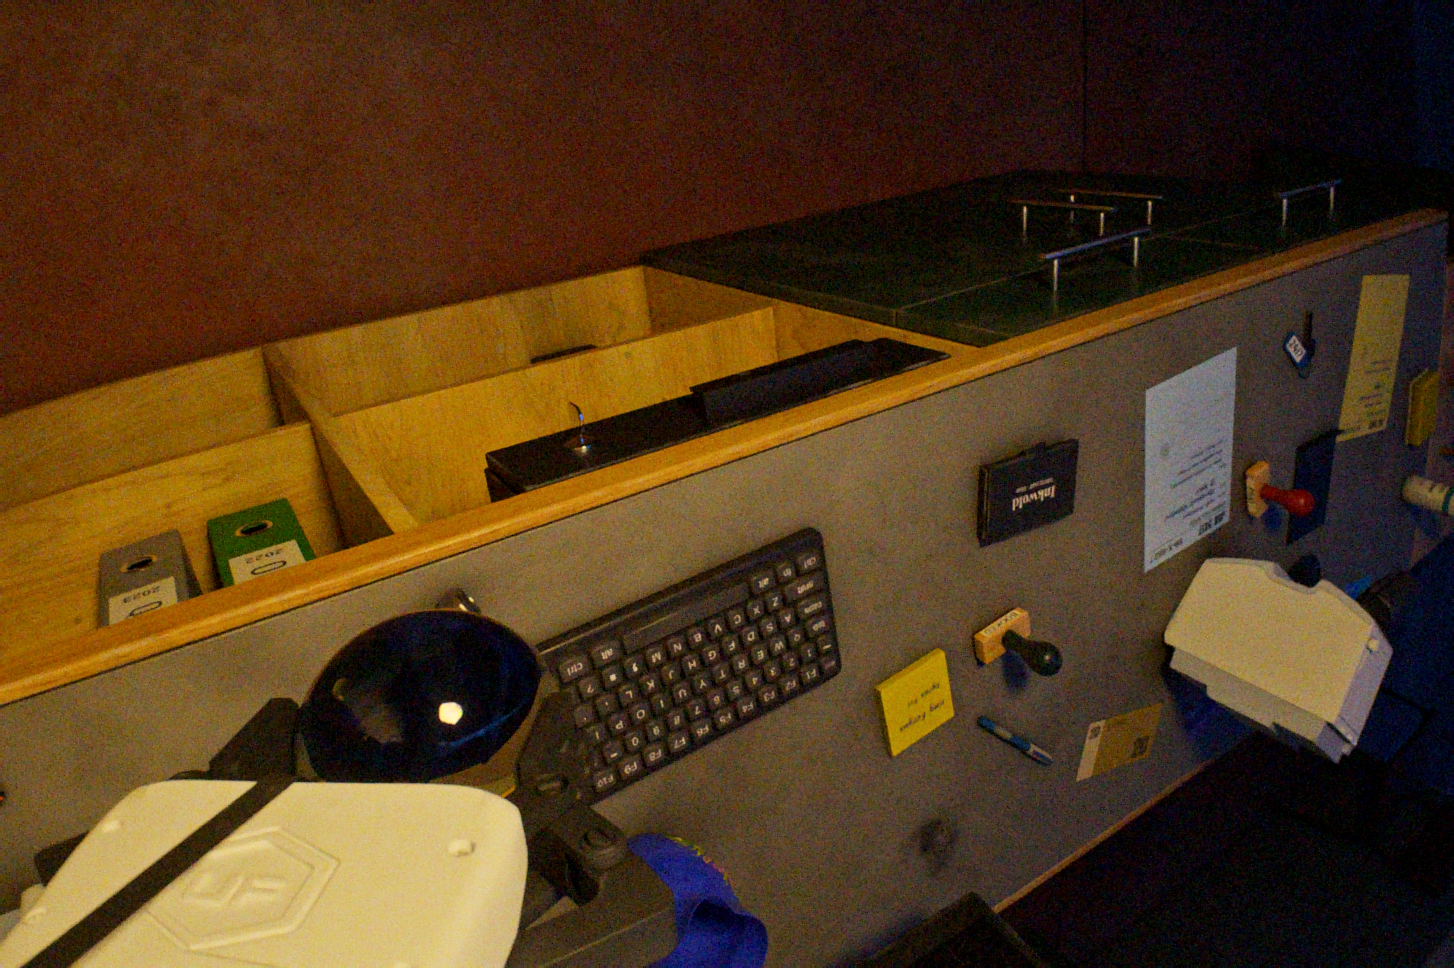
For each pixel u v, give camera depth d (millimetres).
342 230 1389
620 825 757
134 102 1202
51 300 1212
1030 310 970
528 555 652
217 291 1325
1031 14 1943
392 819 206
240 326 1353
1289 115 2502
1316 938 3028
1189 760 1215
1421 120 2963
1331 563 1284
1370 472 1280
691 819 795
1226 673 1025
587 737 274
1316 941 3015
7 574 859
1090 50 2054
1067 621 993
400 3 1346
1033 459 873
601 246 1599
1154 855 3202
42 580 880
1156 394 966
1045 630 978
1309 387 1125
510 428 1092
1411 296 1227
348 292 1416
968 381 828
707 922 763
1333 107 2617
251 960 162
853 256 1318
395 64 1365
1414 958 2820
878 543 822
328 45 1313
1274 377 1077
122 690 538
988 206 1562
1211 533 1093
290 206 1345
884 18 1766
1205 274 1033
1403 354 1252
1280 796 3660
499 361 1449
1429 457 1396
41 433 1157
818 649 788
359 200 1390
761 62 1661
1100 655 1041
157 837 198
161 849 194
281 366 1170
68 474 1188
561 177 1534
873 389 802
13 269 1172
